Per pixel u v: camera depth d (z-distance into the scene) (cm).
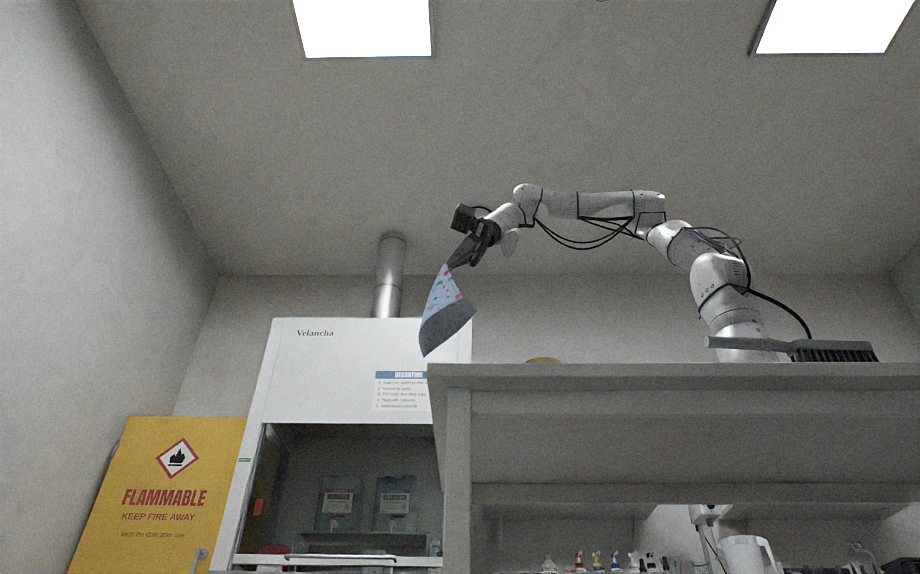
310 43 254.0
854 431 97.5
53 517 229.7
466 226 146.3
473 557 272.8
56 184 232.0
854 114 281.9
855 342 89.7
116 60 263.9
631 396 86.2
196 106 282.9
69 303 239.6
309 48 255.8
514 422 95.9
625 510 270.0
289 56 261.9
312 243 359.7
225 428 264.4
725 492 115.6
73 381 241.9
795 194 323.1
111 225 267.9
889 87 270.1
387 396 252.9
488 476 115.0
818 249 358.2
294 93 276.9
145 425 265.9
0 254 204.2
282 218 342.9
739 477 114.4
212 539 234.0
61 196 234.9
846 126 287.4
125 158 278.7
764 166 307.9
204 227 349.5
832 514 272.7
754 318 104.0
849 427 96.3
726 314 105.7
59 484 233.2
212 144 300.9
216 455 256.4
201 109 284.2
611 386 86.1
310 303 368.7
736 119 285.2
